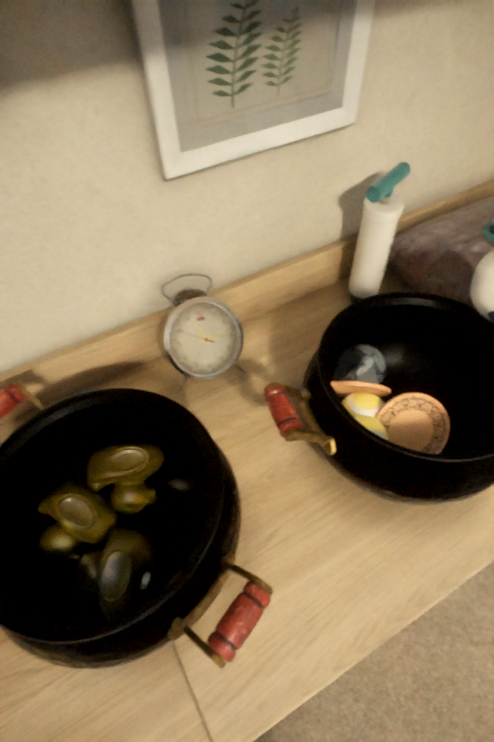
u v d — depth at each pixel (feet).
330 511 1.712
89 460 1.795
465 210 2.484
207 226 1.880
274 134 1.670
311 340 2.274
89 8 1.181
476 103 2.186
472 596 4.145
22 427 1.439
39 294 1.701
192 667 1.408
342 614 1.490
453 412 1.956
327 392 1.497
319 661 1.409
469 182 2.627
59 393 2.052
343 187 2.127
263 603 1.107
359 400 1.770
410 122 2.052
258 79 1.507
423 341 2.037
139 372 2.173
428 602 1.506
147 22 1.209
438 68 1.915
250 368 2.170
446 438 1.756
